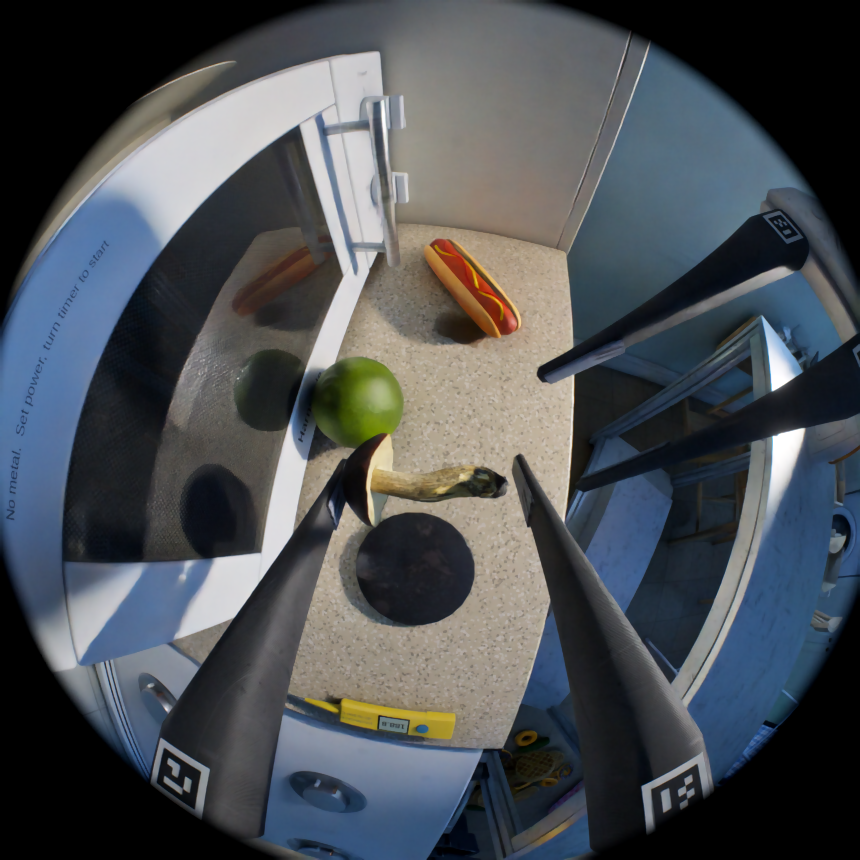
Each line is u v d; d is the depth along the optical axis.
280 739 0.183
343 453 0.264
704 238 0.502
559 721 0.681
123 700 0.145
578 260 0.806
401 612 0.223
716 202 0.368
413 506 0.253
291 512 0.224
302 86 0.072
